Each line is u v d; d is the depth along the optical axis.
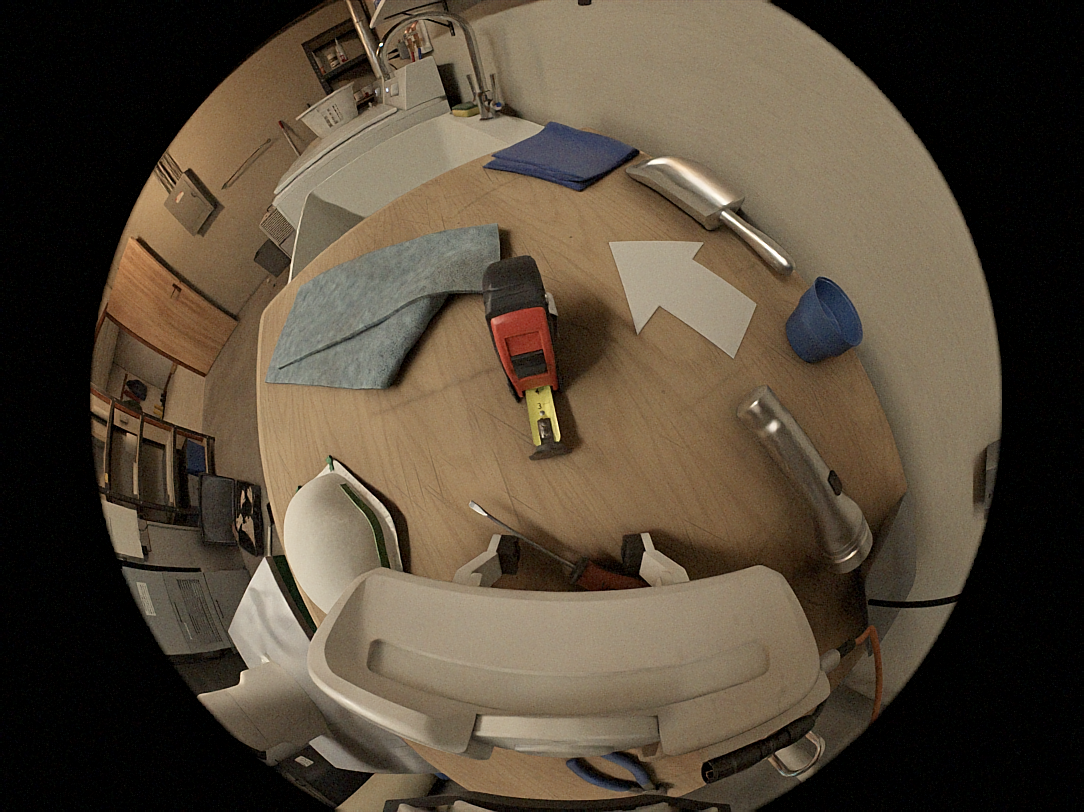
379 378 0.181
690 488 0.156
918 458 0.101
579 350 0.188
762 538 0.139
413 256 0.217
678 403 0.172
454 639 0.072
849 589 0.104
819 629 0.100
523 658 0.067
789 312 0.183
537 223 0.229
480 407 0.183
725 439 0.161
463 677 0.059
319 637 0.053
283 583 0.205
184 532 0.530
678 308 0.190
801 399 0.162
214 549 0.755
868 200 0.073
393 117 0.460
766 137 0.127
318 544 0.119
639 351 0.184
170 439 0.731
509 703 0.051
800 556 0.128
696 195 0.220
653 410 0.172
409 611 0.082
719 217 0.196
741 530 0.143
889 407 0.143
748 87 0.091
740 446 0.159
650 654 0.063
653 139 0.253
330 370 0.202
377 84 0.627
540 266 0.213
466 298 0.210
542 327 0.128
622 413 0.173
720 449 0.160
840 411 0.153
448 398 0.187
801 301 0.148
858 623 0.084
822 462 0.119
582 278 0.205
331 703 0.136
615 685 0.055
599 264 0.208
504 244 0.224
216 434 1.317
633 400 0.175
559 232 0.223
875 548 0.097
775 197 0.174
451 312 0.207
